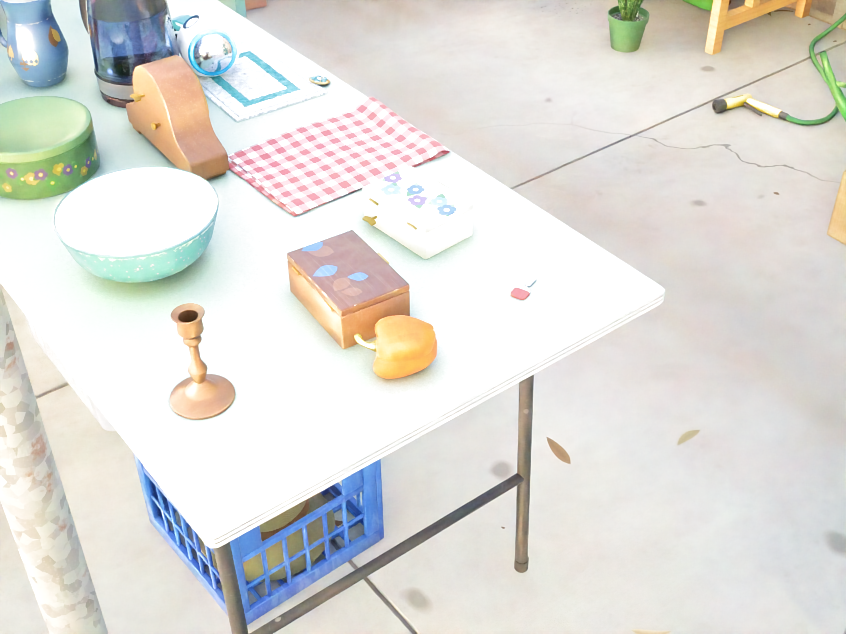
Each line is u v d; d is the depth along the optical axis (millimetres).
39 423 829
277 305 1602
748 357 2631
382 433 1398
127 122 2024
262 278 1653
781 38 3980
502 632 2039
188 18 2276
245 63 2197
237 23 2354
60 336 1551
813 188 3205
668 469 2352
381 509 2156
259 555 2118
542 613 2071
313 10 4197
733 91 3684
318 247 1595
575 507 2272
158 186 1728
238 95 2093
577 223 3074
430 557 2175
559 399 2522
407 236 1695
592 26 4069
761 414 2480
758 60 3845
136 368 1497
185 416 1420
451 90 3689
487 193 1830
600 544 2197
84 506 2283
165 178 1722
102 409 1457
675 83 3716
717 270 2900
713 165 3307
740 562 2160
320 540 2082
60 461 2383
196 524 1287
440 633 2038
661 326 2723
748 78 3741
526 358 1508
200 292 1627
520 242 1720
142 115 1926
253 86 2121
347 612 2076
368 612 2075
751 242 2997
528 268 1667
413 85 3718
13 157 1772
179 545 2156
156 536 2220
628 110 3573
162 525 2197
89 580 949
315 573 2115
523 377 1504
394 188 1731
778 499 2285
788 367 2602
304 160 1905
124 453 2400
